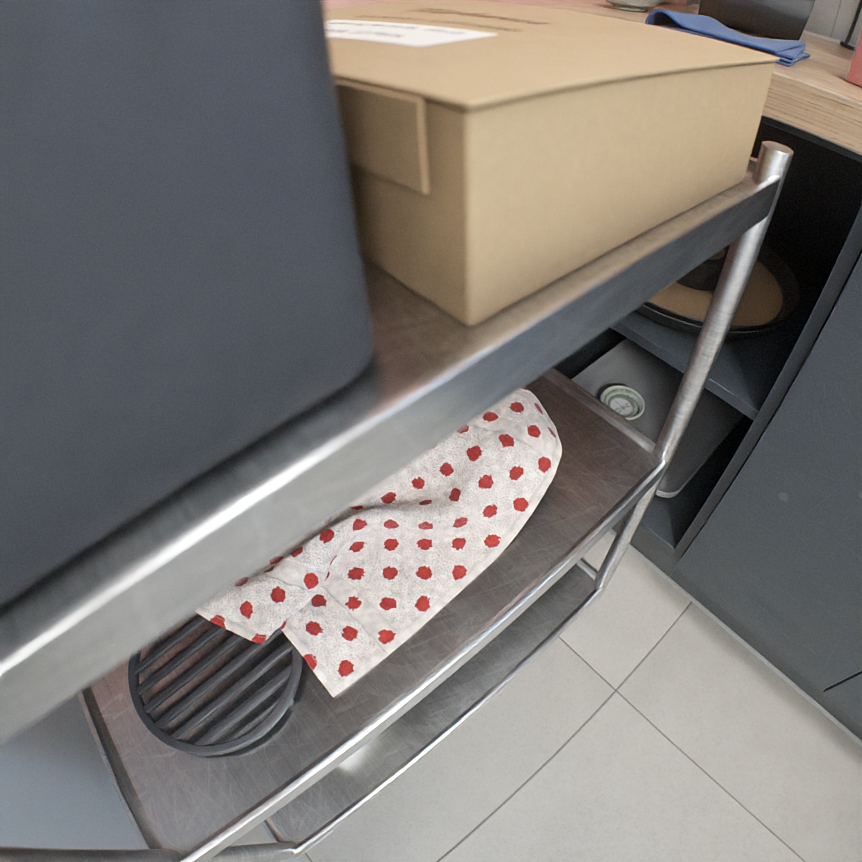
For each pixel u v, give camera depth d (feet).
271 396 0.558
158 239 0.373
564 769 2.570
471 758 2.638
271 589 1.502
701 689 2.803
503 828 2.376
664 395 3.590
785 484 1.936
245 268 0.446
